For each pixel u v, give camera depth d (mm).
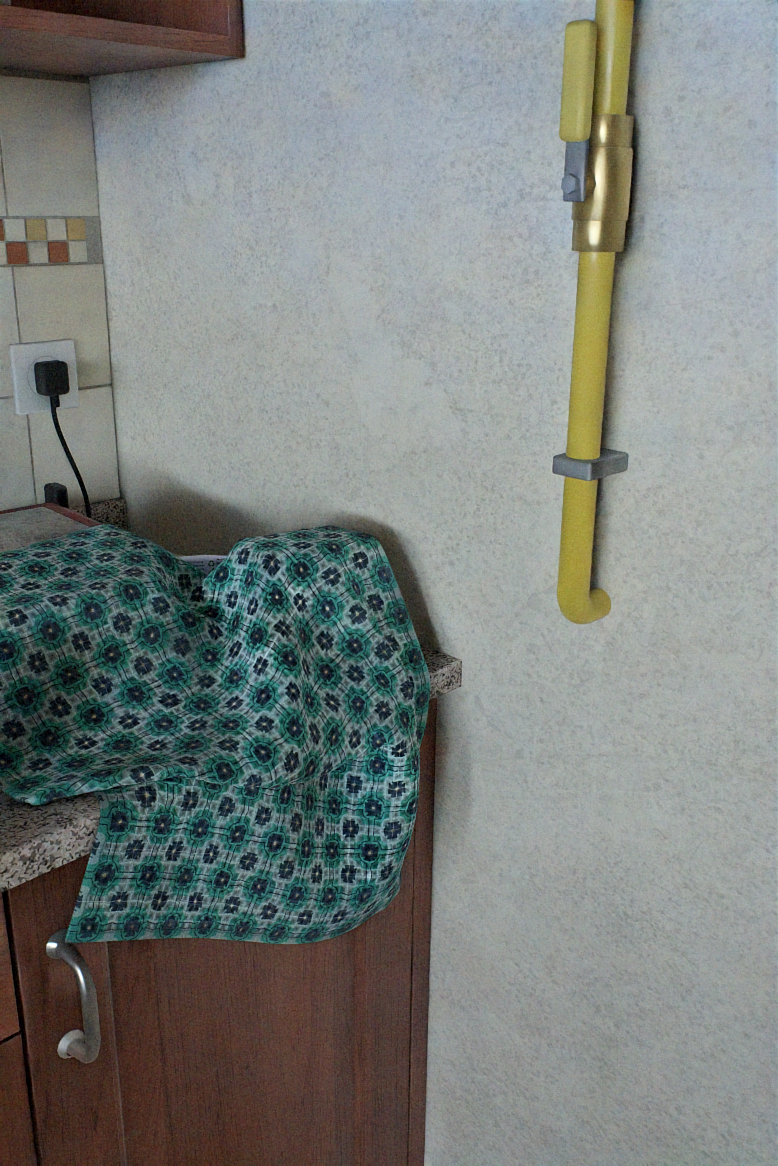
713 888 934
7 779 839
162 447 1361
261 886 930
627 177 794
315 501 1181
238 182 1147
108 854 807
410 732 1008
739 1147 980
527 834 1074
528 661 1020
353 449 1120
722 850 918
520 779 1063
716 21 761
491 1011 1174
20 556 982
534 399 945
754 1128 963
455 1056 1235
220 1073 1014
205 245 1210
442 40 925
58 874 824
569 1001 1087
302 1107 1118
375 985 1157
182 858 864
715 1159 1003
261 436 1219
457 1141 1270
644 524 897
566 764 1017
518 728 1049
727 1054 965
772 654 844
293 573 991
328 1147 1169
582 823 1021
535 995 1120
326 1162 1173
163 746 881
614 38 763
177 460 1345
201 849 878
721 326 811
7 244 1260
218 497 1303
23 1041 846
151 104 1218
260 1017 1036
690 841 939
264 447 1220
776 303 778
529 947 1109
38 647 892
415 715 1021
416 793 1016
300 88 1053
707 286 811
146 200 1266
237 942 987
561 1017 1101
